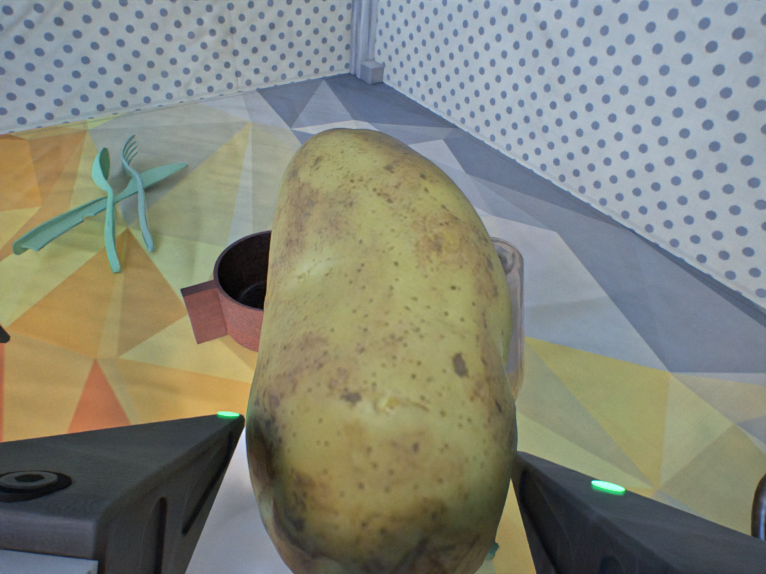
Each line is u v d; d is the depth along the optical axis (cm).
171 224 49.7
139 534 5.7
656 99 48.5
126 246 46.7
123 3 59.4
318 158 10.8
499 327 9.7
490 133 67.1
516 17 57.7
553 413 36.7
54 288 42.0
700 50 44.1
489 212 55.8
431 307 8.9
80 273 43.6
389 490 7.8
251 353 38.6
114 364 36.9
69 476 5.6
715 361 41.8
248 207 52.9
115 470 6.0
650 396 38.6
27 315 39.7
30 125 61.1
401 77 77.8
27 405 33.9
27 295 41.2
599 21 50.3
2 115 58.8
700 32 43.7
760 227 45.2
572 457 34.2
